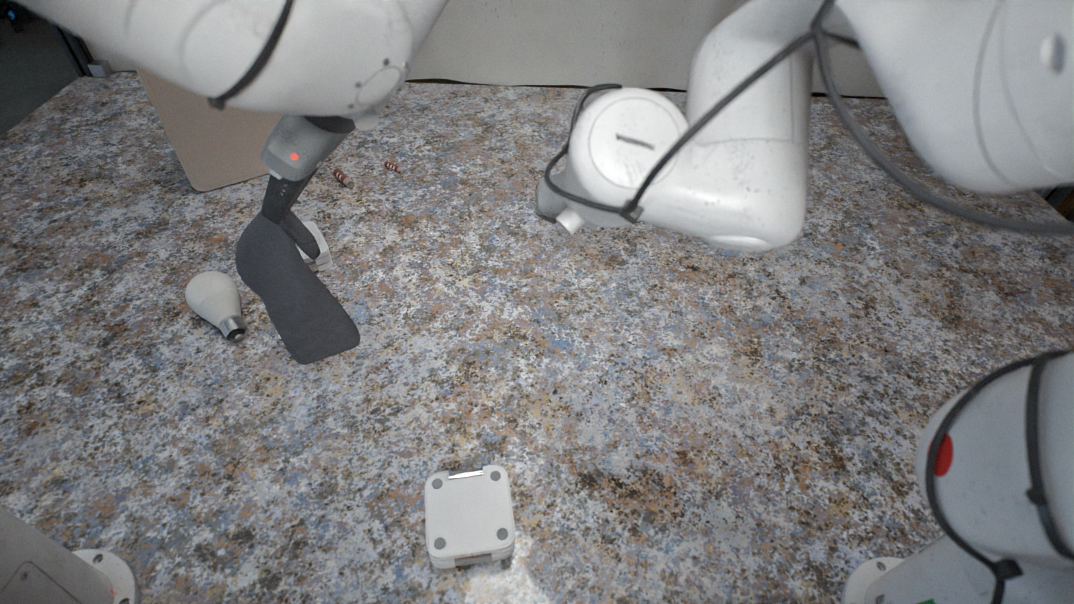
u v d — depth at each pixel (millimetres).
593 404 651
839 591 516
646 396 661
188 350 683
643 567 525
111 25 211
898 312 777
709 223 333
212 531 533
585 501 568
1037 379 261
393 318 733
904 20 215
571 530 546
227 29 222
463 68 1212
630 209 309
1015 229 191
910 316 773
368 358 685
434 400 646
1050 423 250
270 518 543
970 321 770
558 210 493
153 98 787
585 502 567
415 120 1104
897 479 598
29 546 394
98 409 621
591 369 687
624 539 542
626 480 586
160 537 527
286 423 617
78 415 614
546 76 1225
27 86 2697
